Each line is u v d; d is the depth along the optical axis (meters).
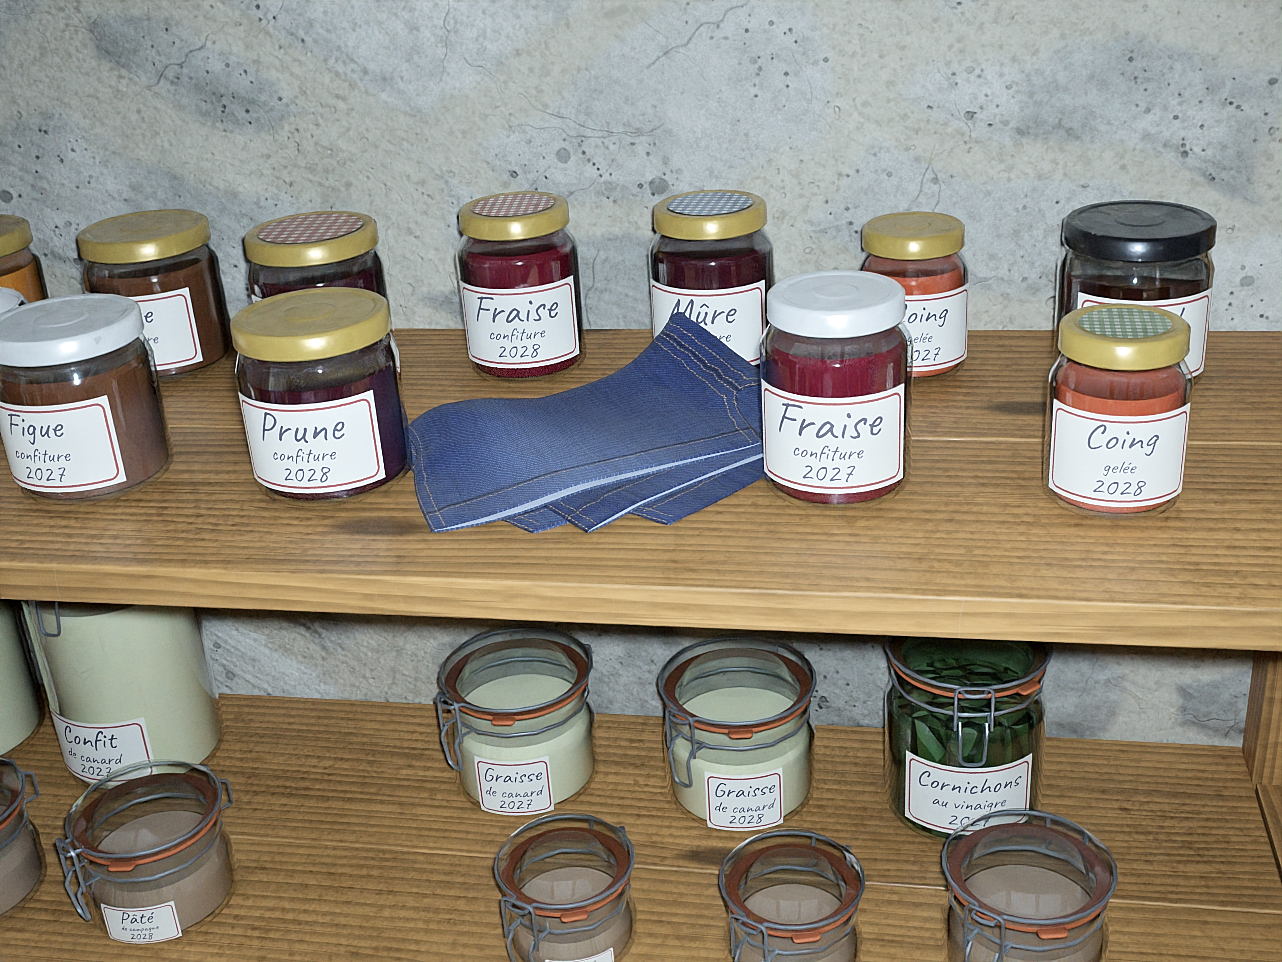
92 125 1.015
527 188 0.979
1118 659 1.049
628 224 0.977
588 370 0.938
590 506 0.749
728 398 0.834
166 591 0.738
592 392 0.865
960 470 0.776
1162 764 1.043
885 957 0.893
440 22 0.942
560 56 0.938
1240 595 0.647
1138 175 0.906
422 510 0.769
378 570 0.717
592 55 0.934
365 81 0.967
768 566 0.696
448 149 0.977
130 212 1.038
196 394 0.943
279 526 0.767
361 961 0.918
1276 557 0.674
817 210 0.950
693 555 0.711
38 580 0.750
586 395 0.862
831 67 0.911
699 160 0.950
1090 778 1.034
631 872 0.976
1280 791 1.010
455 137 0.973
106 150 1.021
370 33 0.953
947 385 0.880
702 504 0.751
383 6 0.944
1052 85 0.892
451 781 1.077
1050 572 0.675
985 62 0.893
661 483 0.764
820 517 0.738
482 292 0.895
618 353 0.962
